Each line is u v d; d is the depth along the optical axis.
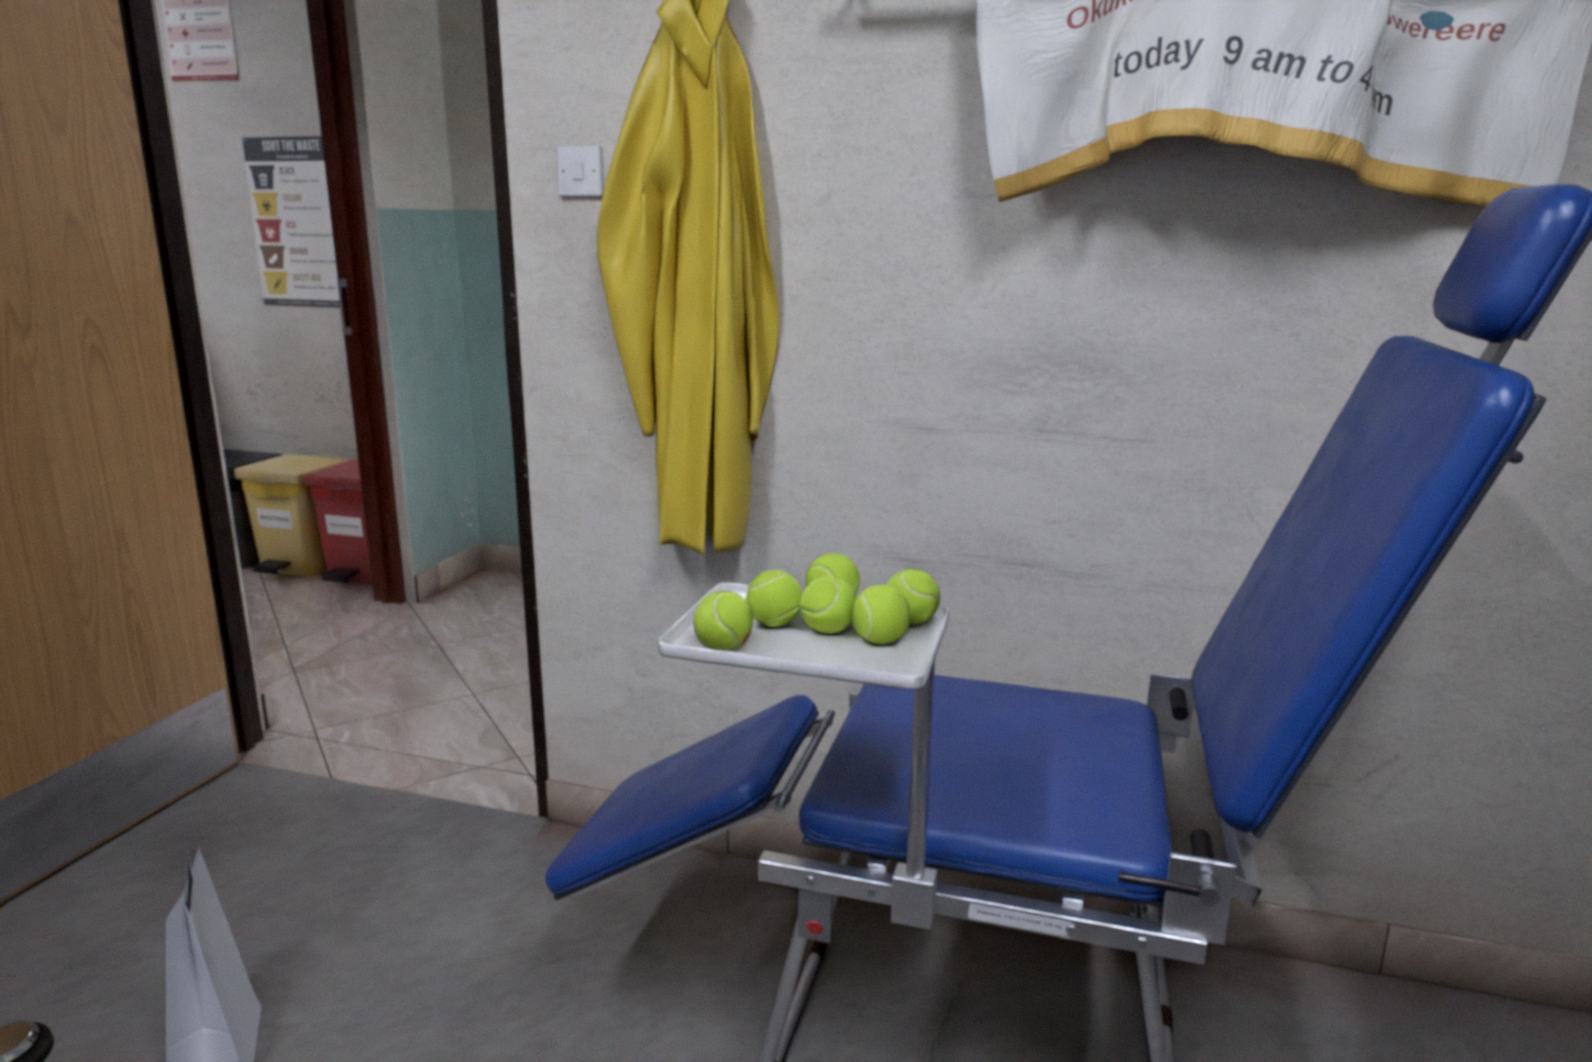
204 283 3.883
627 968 1.791
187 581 2.258
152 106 2.110
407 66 3.221
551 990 1.739
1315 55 1.337
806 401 1.820
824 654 1.126
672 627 1.162
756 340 1.783
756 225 1.754
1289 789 1.146
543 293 1.908
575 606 2.074
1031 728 1.497
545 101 1.808
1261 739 1.150
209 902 1.584
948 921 1.919
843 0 1.624
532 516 2.045
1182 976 1.783
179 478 2.214
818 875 1.284
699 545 1.836
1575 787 1.630
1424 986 1.765
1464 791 1.680
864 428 1.803
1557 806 1.645
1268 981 1.773
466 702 2.778
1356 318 1.540
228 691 2.394
